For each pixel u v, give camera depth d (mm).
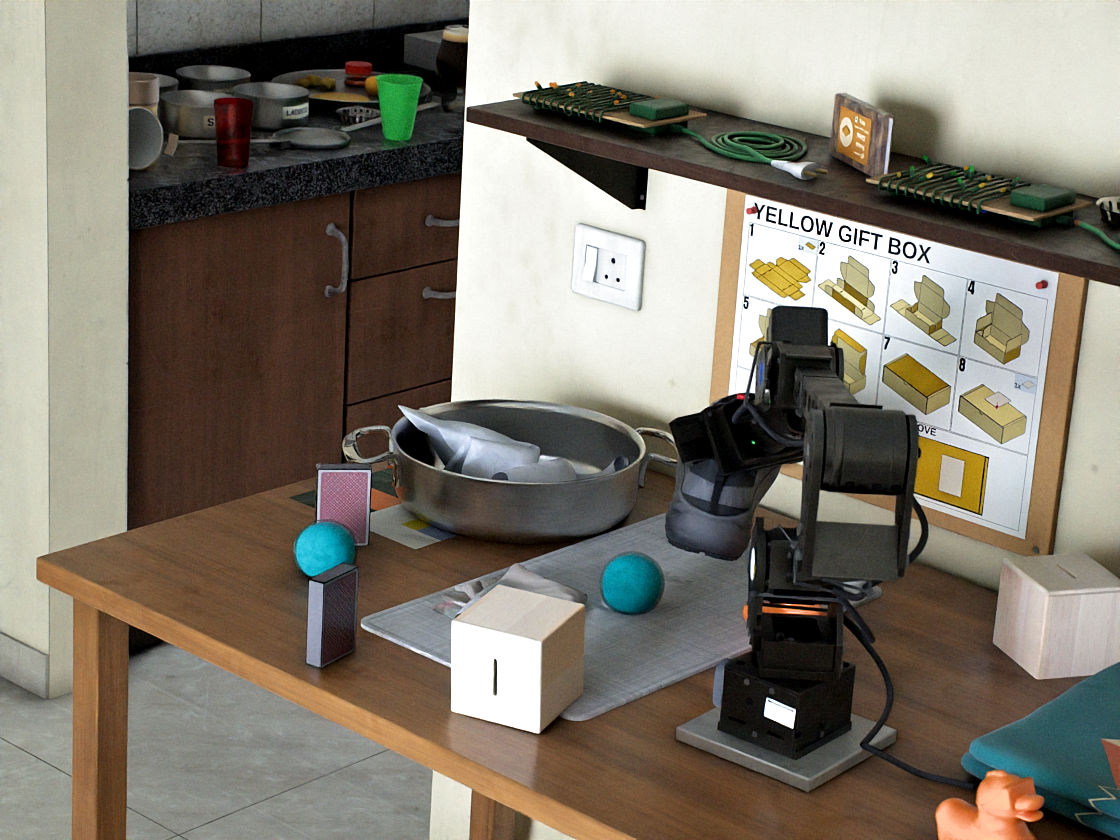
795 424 2464
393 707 2443
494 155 3242
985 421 2800
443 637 2598
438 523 2875
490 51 3212
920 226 2532
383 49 5155
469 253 3308
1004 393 2776
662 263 3087
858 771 2374
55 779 3899
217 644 2567
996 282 2755
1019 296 2739
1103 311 2687
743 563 2844
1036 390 2748
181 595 2673
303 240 4357
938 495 2862
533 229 3222
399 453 2918
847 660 2616
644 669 2553
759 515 3004
